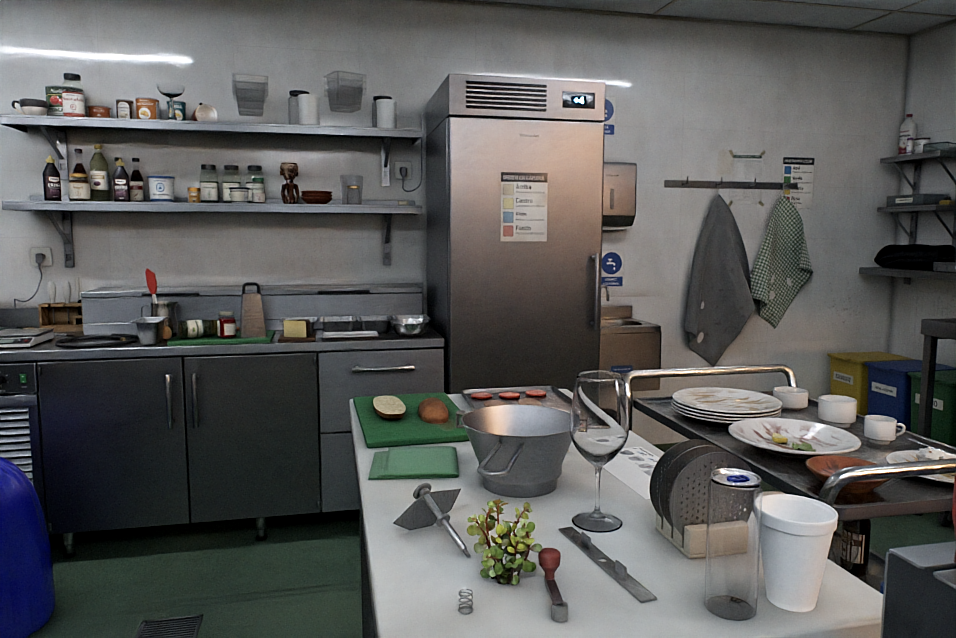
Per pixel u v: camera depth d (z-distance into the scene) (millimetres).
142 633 2321
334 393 2950
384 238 3619
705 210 4008
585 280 3122
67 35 3205
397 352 2990
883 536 3086
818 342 4270
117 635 2309
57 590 2599
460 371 3040
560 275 3094
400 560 919
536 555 934
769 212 4100
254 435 2896
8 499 2246
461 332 3022
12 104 3003
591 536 993
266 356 2872
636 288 3965
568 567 900
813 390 4300
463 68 3617
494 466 1135
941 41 3967
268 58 3405
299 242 3531
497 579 855
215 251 3447
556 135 3021
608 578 872
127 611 2456
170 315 3022
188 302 3172
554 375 3139
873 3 3605
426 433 1453
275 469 2930
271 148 3453
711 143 3971
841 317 4287
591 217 3096
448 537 989
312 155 3499
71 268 3314
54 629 2343
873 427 1565
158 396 2796
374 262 3625
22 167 3223
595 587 850
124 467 2797
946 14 3781
